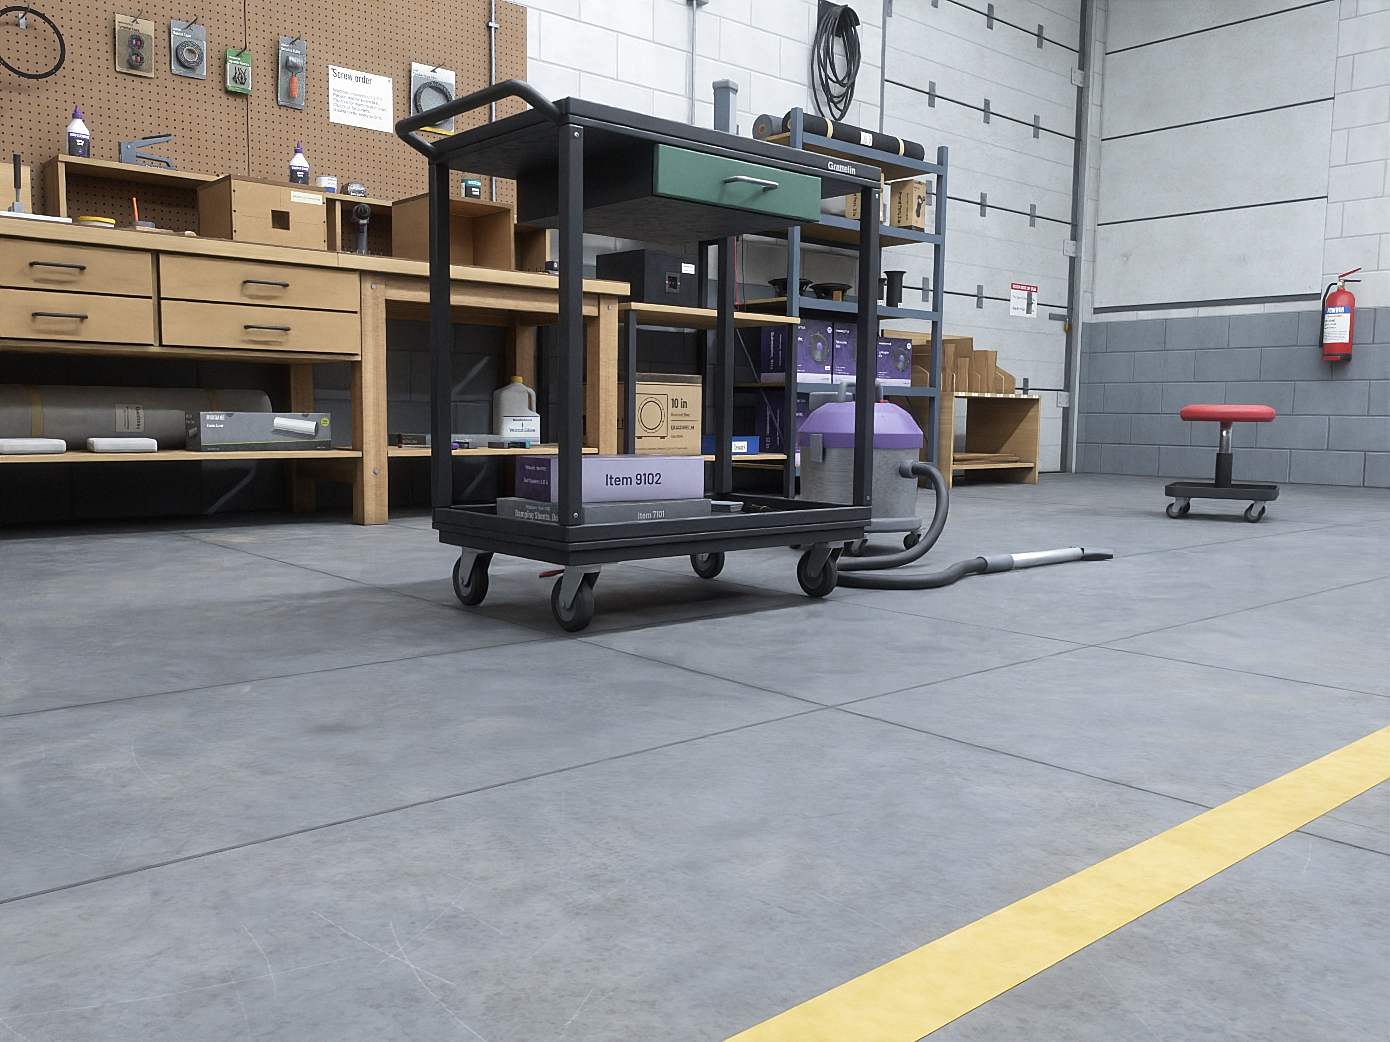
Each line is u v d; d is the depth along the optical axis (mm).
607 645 1880
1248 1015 740
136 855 978
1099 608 2307
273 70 4089
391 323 4487
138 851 987
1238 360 7119
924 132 6628
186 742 1308
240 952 807
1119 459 7738
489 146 1983
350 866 960
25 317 3050
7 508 3676
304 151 4185
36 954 801
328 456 3653
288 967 786
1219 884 947
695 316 4740
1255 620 2193
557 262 4498
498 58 4674
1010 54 7110
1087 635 2020
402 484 4573
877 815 1099
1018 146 7245
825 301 5301
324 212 3710
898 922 868
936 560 3038
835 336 5522
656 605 2274
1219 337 7198
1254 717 1479
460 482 4744
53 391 3469
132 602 2232
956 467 6035
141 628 1973
